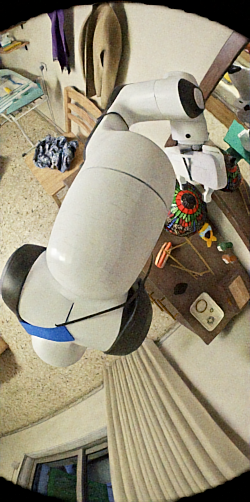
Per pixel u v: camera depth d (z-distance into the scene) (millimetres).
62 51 570
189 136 350
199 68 348
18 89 921
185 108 257
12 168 1758
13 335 1685
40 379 1682
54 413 1641
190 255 979
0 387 1620
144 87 263
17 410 1615
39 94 911
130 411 934
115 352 242
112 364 1707
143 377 1201
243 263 1001
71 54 607
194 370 1086
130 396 1098
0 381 1627
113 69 552
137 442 637
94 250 162
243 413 512
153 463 443
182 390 870
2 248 1718
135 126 899
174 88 235
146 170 176
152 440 610
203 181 400
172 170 203
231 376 798
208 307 969
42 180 1332
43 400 1665
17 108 909
